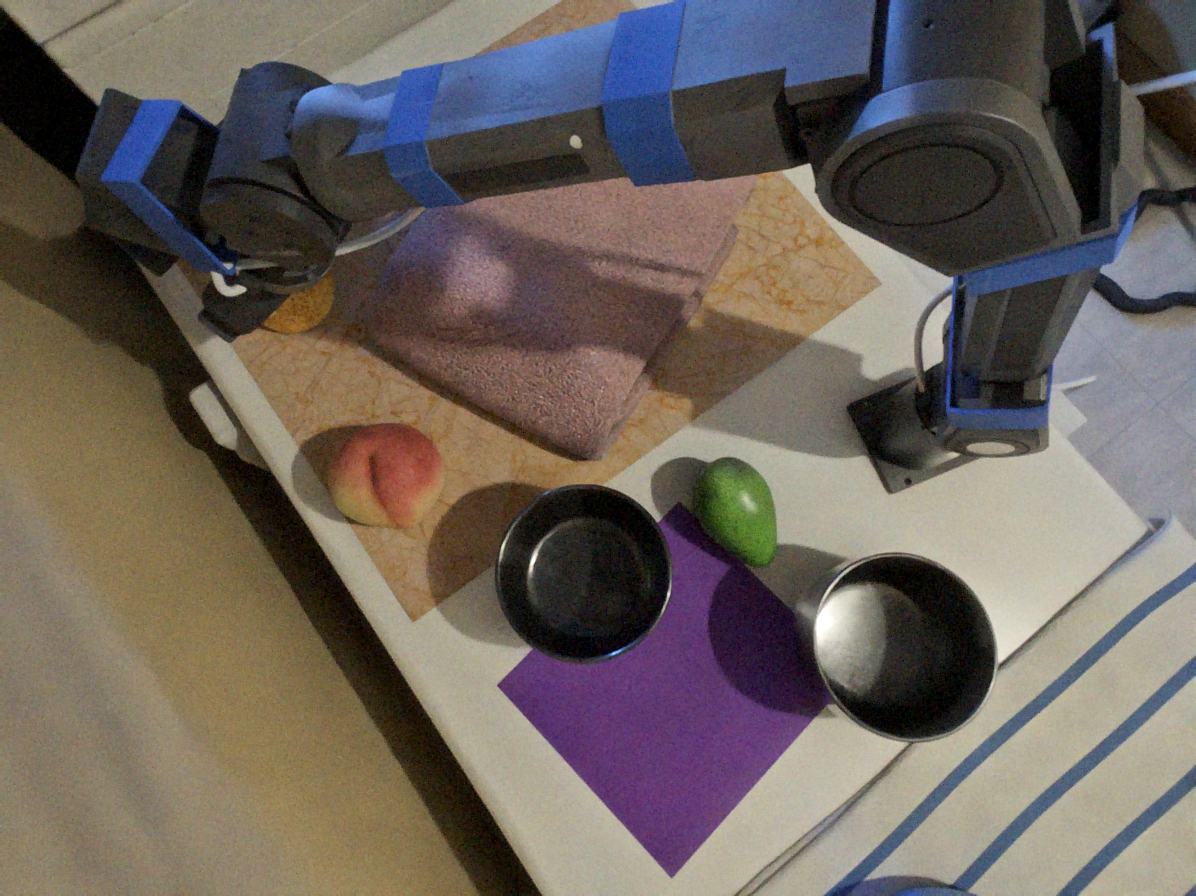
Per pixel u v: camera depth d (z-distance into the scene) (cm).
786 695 53.1
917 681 51.7
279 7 67.5
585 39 24.9
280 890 38.8
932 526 55.8
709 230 55.1
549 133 25.0
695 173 25.4
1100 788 51.3
